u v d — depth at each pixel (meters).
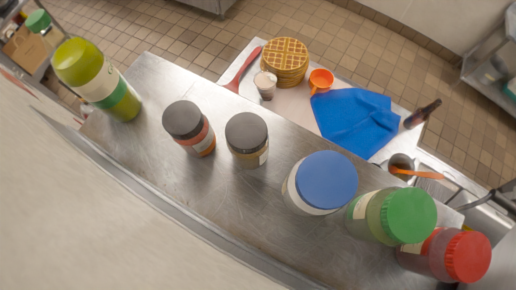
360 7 2.266
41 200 0.121
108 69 0.384
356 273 0.424
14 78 0.614
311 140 0.503
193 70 2.137
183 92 0.537
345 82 1.071
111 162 0.448
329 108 1.026
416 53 2.226
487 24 1.589
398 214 0.299
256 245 0.442
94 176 0.275
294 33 2.267
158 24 2.323
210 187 0.475
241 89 1.058
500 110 2.046
